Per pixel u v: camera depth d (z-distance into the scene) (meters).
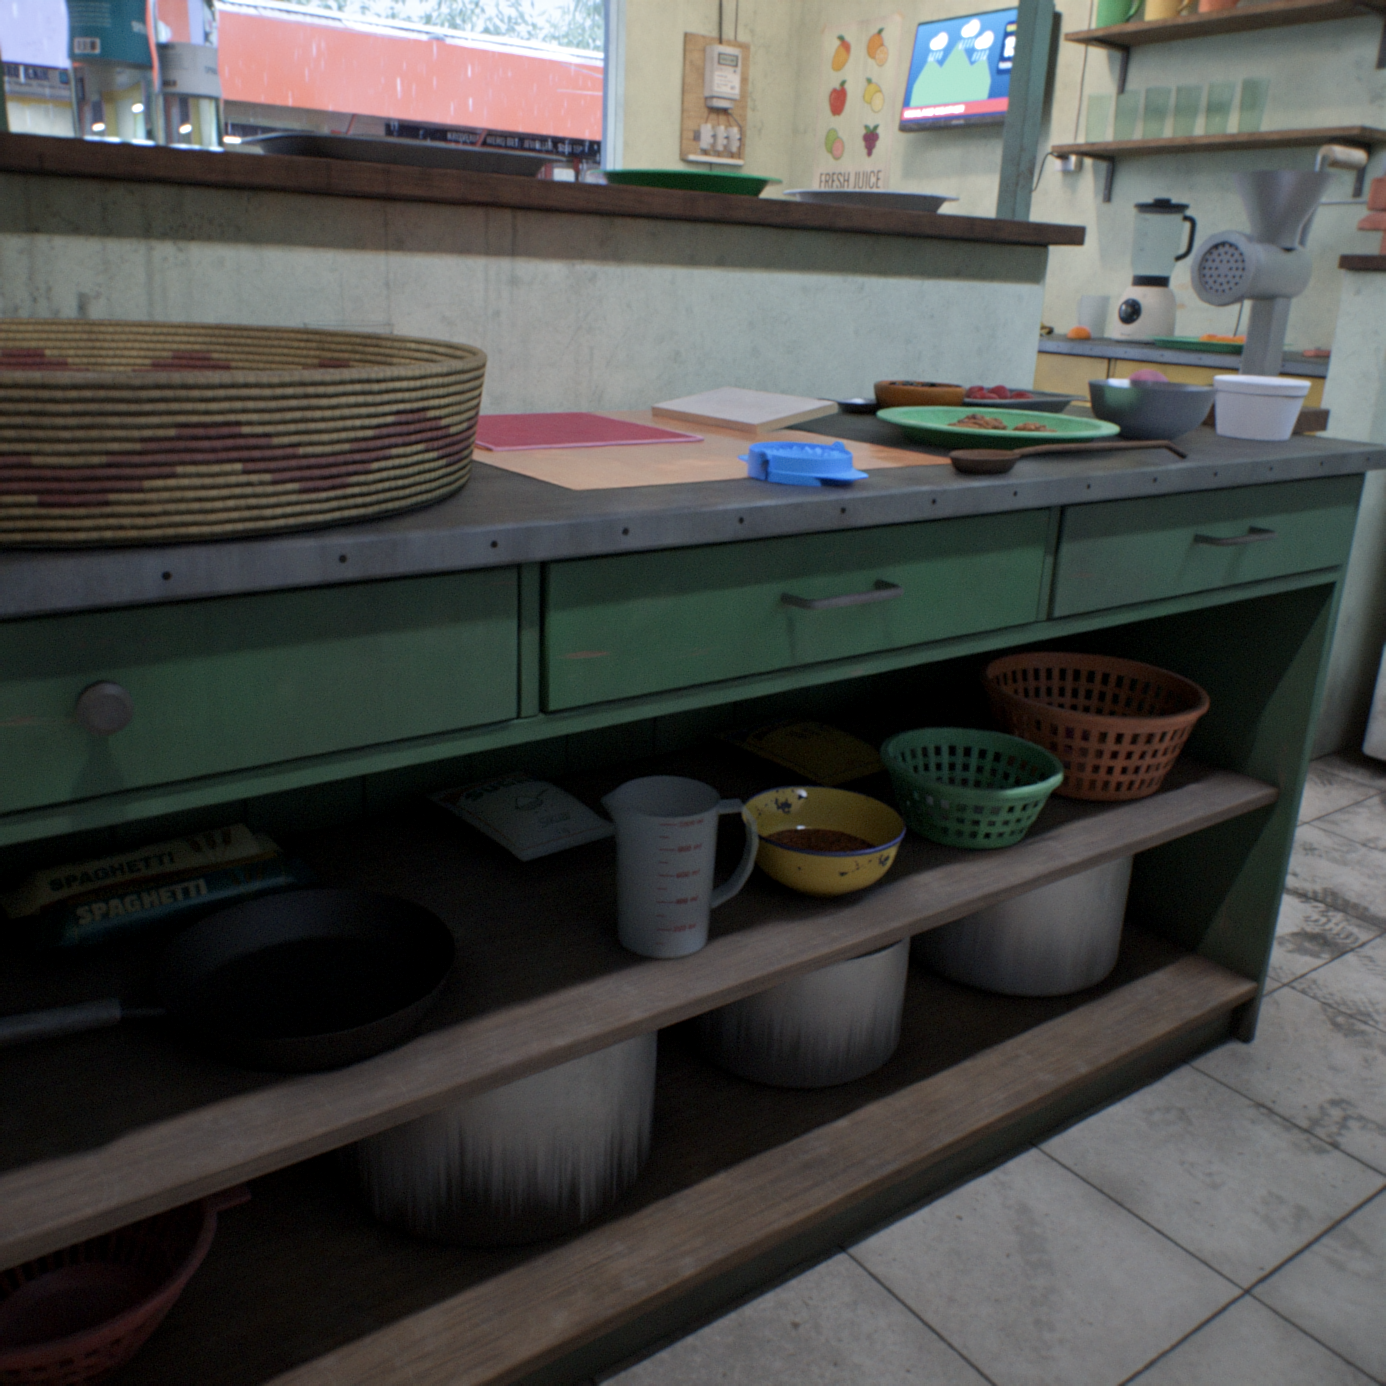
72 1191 0.906
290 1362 1.129
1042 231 1.925
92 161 1.167
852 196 1.792
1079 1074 1.594
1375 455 1.580
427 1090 1.034
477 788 1.514
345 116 11.172
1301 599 1.694
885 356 1.872
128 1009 1.037
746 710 1.855
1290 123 3.456
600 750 1.716
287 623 0.830
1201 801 1.691
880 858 1.341
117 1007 1.025
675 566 1.005
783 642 1.094
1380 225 3.096
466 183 1.379
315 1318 1.177
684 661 1.035
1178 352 3.252
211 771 0.826
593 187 1.469
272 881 1.290
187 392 0.736
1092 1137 1.636
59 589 0.729
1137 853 1.960
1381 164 3.283
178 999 1.128
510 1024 1.129
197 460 0.755
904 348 1.890
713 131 4.715
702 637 1.040
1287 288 1.710
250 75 9.965
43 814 0.775
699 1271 1.255
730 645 1.060
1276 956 2.106
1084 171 3.990
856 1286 1.377
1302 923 2.221
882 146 4.652
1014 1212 1.498
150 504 0.751
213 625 0.802
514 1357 1.144
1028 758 1.610
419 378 0.859
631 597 0.987
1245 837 1.808
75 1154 0.943
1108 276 3.973
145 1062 1.054
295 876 1.305
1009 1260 1.423
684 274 1.631
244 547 0.787
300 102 10.232
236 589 0.789
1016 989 1.748
